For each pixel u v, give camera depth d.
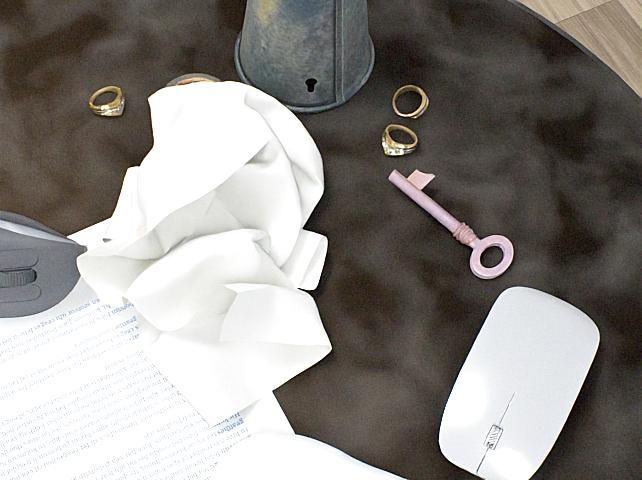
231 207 0.660
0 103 0.713
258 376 0.631
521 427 0.605
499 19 0.756
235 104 0.635
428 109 0.721
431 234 0.680
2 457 0.607
